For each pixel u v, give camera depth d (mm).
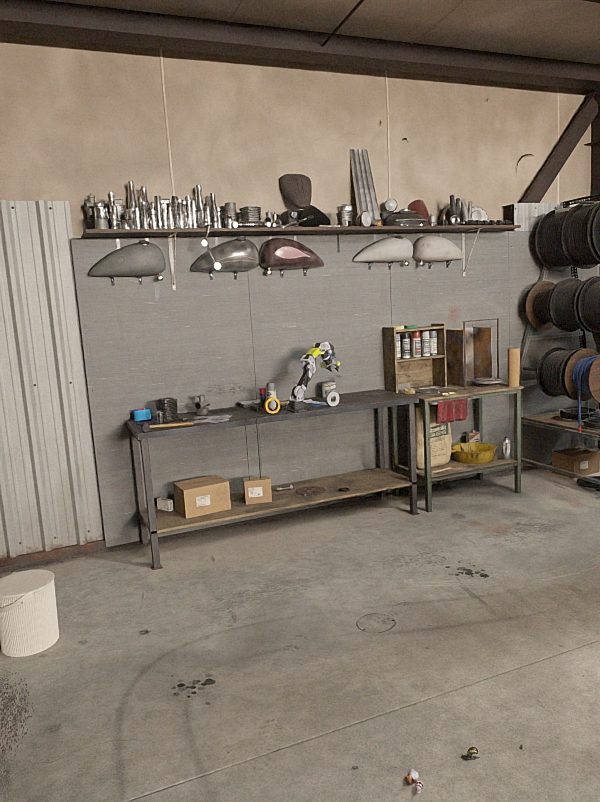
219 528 4819
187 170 4628
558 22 4838
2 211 4051
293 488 4850
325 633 3202
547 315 5481
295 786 2200
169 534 4714
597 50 5428
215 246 4517
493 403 5731
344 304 5032
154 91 4479
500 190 5712
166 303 4492
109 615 3530
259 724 2536
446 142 5428
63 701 2765
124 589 3852
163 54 4479
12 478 4300
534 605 3360
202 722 2569
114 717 2635
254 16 4403
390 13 4487
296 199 4824
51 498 4414
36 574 3324
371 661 2931
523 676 2749
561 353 5227
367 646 3059
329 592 3651
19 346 4189
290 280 4831
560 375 5067
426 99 5309
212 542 4539
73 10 4076
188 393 4635
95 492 4525
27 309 4204
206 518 4276
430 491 4879
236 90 4693
